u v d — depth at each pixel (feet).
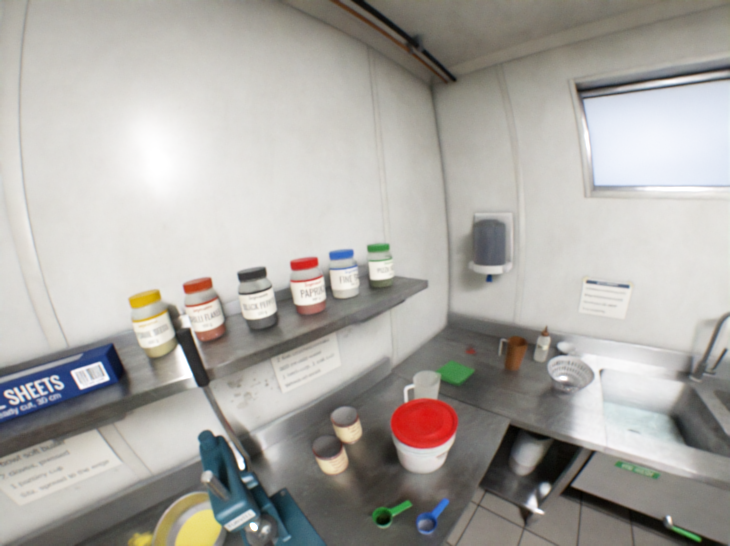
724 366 1.158
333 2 1.639
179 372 0.901
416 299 4.083
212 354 1.133
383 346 3.539
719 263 1.244
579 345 2.992
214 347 1.221
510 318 4.076
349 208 2.820
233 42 1.354
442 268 4.703
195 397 1.542
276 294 2.156
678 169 1.588
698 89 1.062
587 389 2.158
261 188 1.978
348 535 1.100
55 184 0.654
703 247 1.389
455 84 3.639
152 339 0.974
